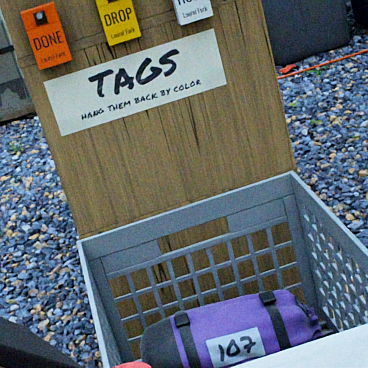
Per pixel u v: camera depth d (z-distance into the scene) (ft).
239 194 4.729
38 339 0.300
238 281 4.960
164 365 4.447
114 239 4.721
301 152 9.833
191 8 4.482
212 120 4.901
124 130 4.852
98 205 5.019
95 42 4.624
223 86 4.827
